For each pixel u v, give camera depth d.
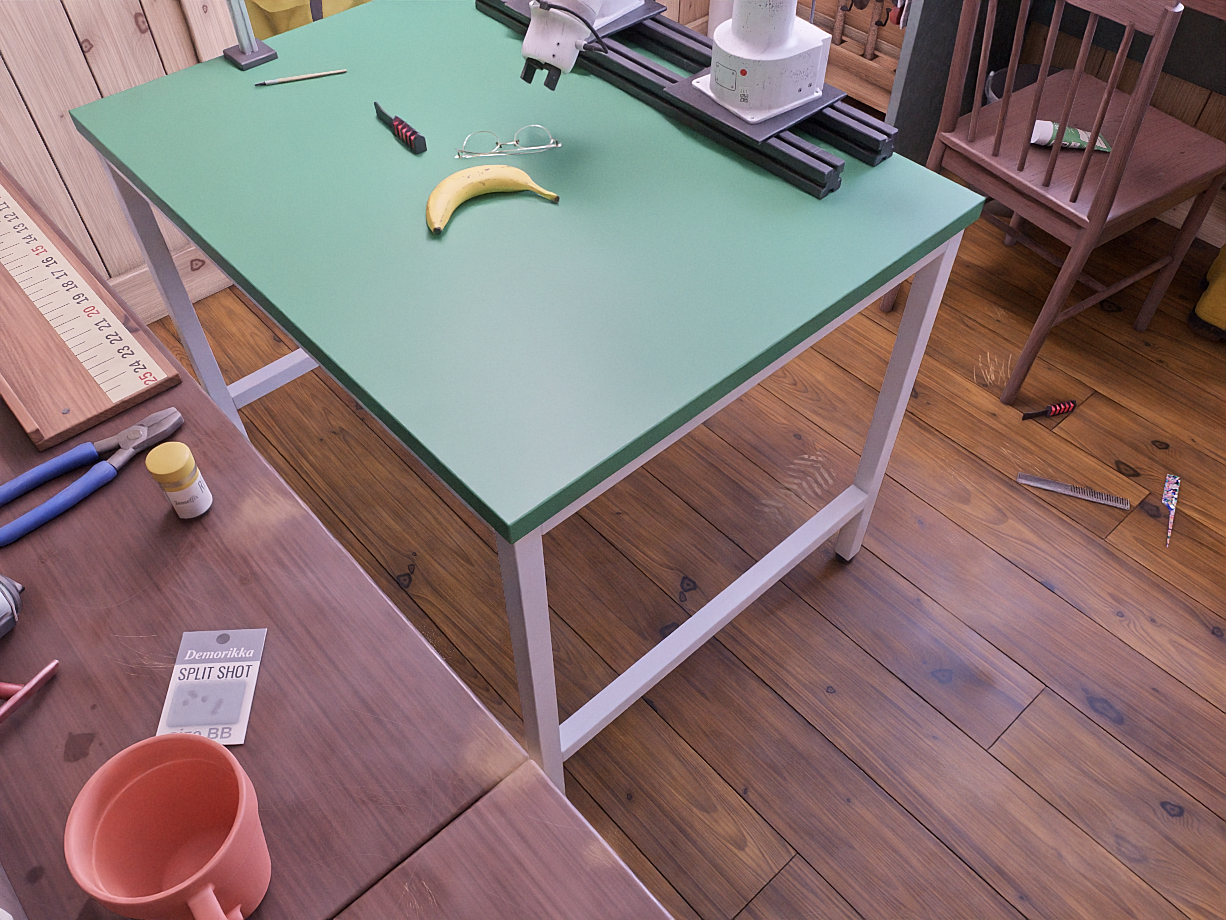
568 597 1.807
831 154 1.249
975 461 2.019
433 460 0.984
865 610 1.787
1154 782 1.578
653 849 1.510
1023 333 2.272
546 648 1.151
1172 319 2.303
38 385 0.872
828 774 1.587
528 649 1.121
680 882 1.478
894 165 1.305
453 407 1.017
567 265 1.169
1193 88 2.347
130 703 0.685
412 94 1.426
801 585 1.823
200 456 0.834
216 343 2.255
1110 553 1.869
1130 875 1.484
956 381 2.170
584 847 0.620
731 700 1.672
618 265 1.169
